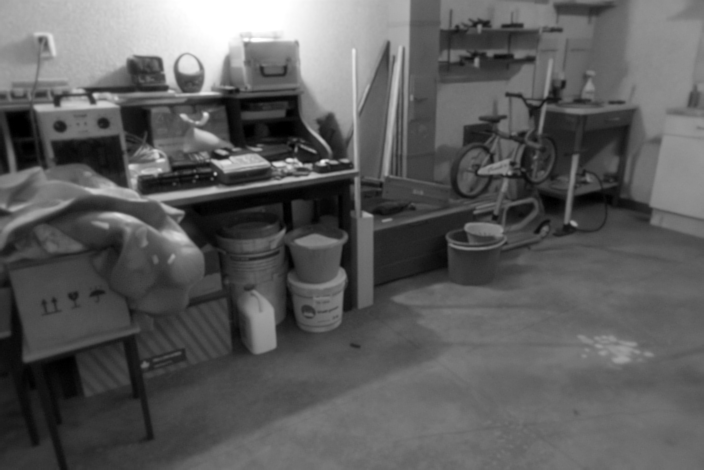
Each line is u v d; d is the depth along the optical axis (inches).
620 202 168.24
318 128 118.09
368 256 101.63
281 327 97.61
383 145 129.08
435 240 118.88
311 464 64.84
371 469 63.91
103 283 60.78
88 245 57.13
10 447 68.45
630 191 164.65
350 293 102.21
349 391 78.77
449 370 83.60
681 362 84.78
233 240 89.60
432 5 118.81
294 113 108.27
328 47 117.10
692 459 64.70
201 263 64.56
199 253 65.47
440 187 119.80
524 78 154.23
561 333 94.05
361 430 70.56
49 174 67.01
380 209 117.35
